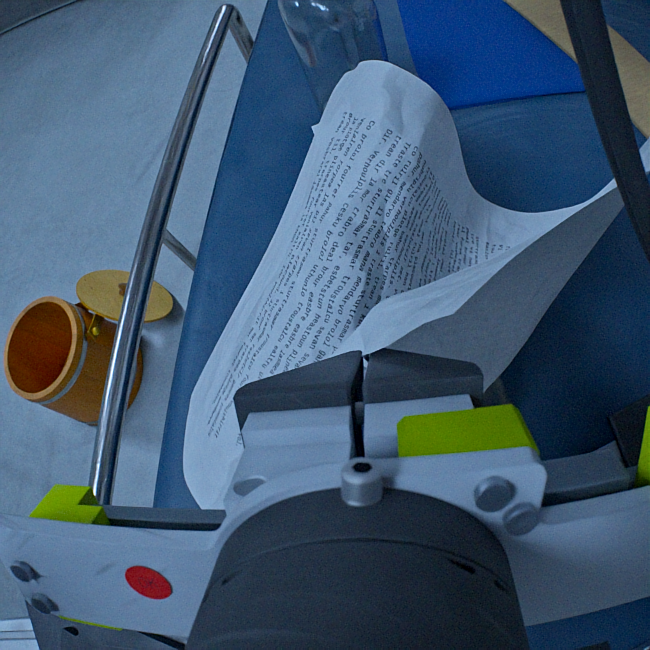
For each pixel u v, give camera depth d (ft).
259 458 0.337
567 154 1.177
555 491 0.271
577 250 0.700
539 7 1.340
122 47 6.004
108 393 1.296
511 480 0.237
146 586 0.289
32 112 6.099
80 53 6.288
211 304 1.287
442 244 0.907
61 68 6.295
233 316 1.106
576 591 0.259
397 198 0.739
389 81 0.706
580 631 0.822
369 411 0.352
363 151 0.720
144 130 5.238
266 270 0.932
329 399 0.365
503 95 1.267
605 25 0.208
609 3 1.312
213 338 1.254
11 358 3.682
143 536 0.286
